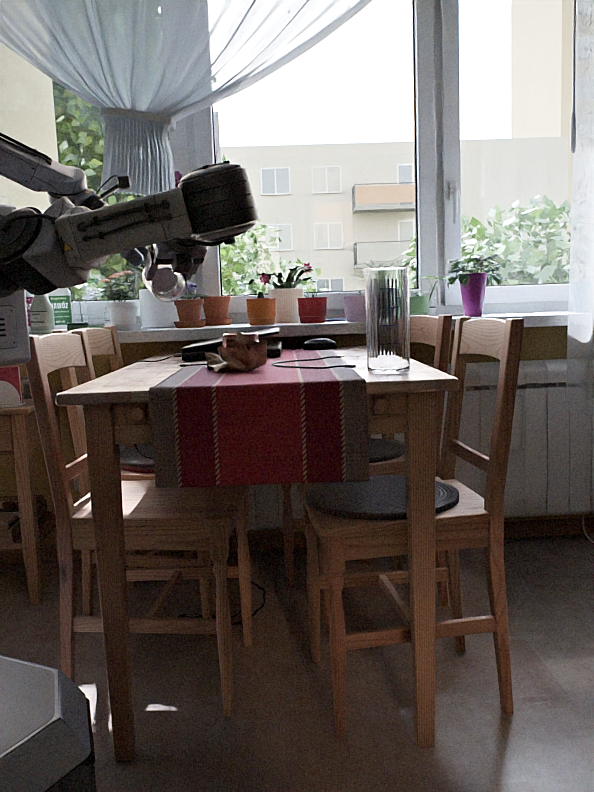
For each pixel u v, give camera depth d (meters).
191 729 1.587
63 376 2.023
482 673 1.777
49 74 2.225
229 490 1.789
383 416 1.403
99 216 0.979
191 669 1.850
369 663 1.847
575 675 1.752
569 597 2.204
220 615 1.593
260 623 2.103
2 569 2.630
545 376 2.591
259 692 1.728
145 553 2.716
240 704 1.679
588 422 2.619
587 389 2.393
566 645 1.903
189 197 0.947
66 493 1.603
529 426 2.611
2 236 1.014
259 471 1.363
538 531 2.773
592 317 2.378
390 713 1.620
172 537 1.589
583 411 2.613
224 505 1.655
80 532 1.613
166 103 2.220
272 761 1.465
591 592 2.234
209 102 2.245
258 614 2.165
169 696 1.725
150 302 2.592
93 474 1.397
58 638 2.055
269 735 1.554
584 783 1.364
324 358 1.892
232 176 0.938
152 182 2.244
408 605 2.189
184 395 1.340
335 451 1.358
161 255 1.363
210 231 0.950
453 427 1.806
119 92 2.207
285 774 1.423
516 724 1.560
